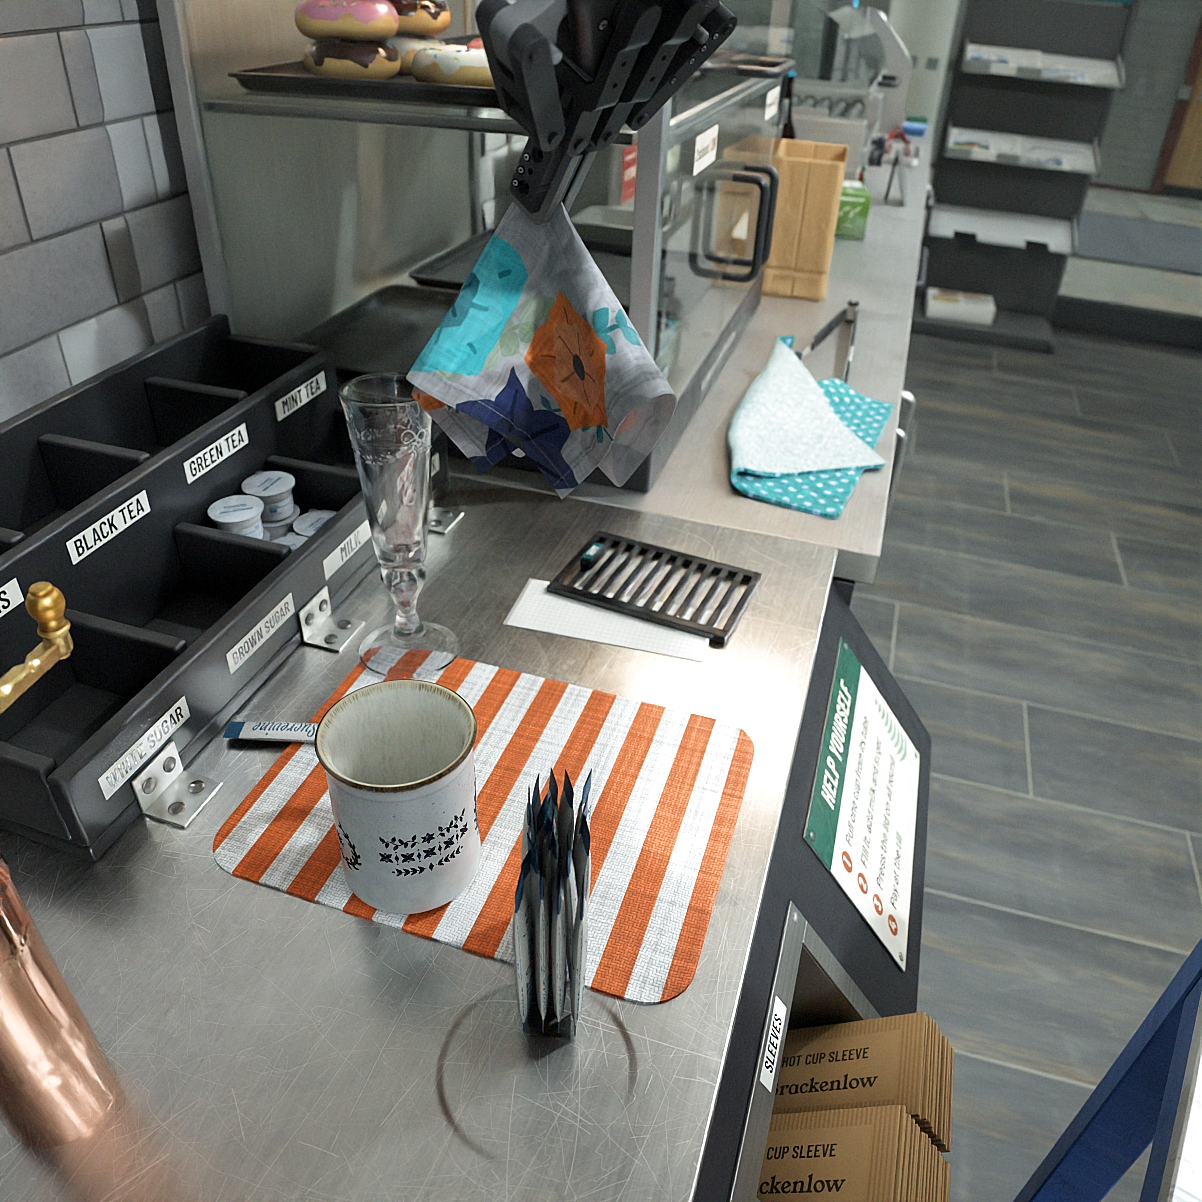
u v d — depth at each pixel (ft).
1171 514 9.395
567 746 1.908
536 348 1.444
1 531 1.783
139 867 1.620
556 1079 1.349
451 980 1.474
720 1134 1.412
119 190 2.651
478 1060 1.367
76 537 1.865
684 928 1.564
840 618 2.596
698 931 1.560
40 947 1.110
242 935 1.521
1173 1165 1.241
